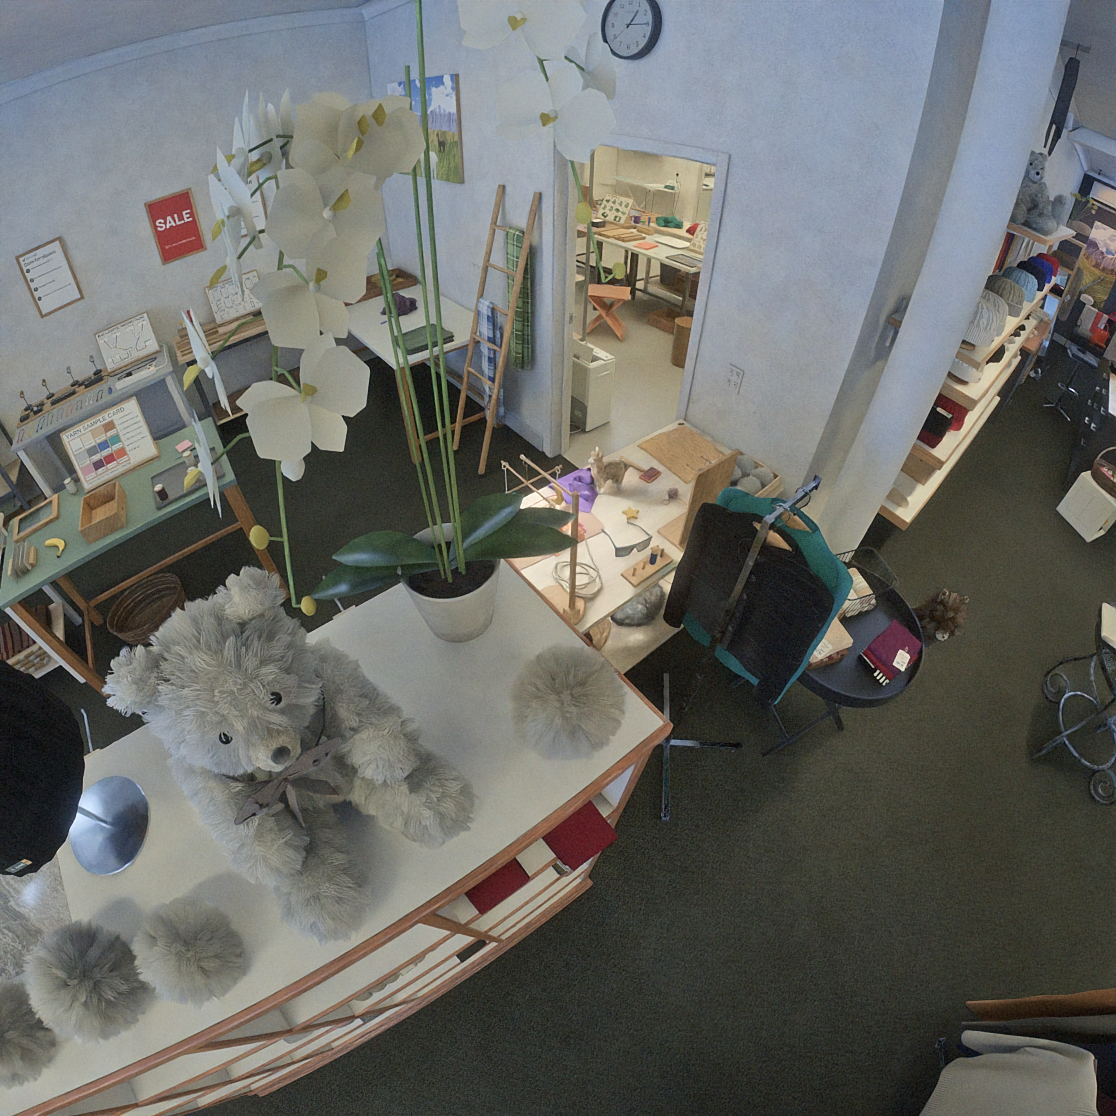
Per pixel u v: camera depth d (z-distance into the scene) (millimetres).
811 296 1656
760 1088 1233
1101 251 5216
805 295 1673
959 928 1539
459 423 3527
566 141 234
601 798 942
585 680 601
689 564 1622
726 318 2003
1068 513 3306
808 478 2108
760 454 2200
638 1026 1442
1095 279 5518
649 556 1806
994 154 926
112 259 2755
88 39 1498
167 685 351
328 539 3095
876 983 1452
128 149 2378
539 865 852
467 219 3080
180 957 363
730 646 1649
